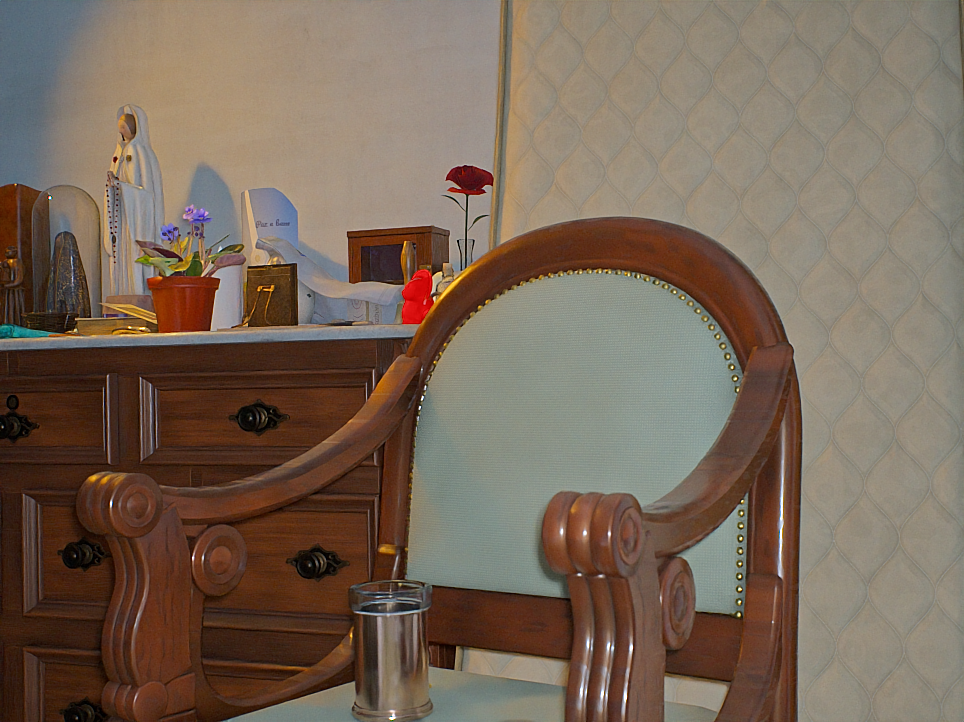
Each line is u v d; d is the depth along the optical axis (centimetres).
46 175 269.1
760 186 180.2
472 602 144.0
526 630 139.6
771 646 120.2
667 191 184.6
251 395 192.4
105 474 120.5
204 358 195.7
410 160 238.0
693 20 190.2
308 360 189.0
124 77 261.8
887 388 165.9
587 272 141.0
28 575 205.9
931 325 166.8
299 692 135.6
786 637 122.0
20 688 208.6
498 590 140.7
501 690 126.3
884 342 168.1
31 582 206.2
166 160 258.0
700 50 188.8
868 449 164.1
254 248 239.2
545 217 189.6
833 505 162.9
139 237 243.5
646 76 190.6
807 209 177.0
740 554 125.0
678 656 128.7
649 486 129.9
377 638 115.5
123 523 117.2
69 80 266.9
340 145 243.5
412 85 237.9
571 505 89.8
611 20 195.0
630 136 189.2
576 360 137.4
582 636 92.4
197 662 124.9
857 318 170.1
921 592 156.1
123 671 119.6
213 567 125.8
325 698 126.1
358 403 185.7
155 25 259.0
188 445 196.5
